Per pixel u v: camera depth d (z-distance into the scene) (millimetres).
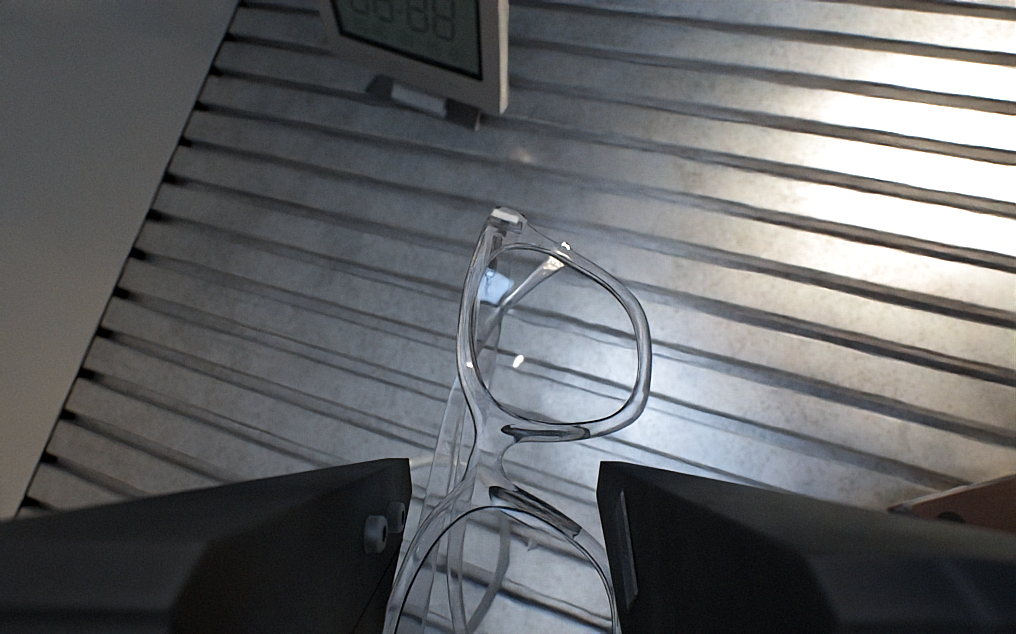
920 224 334
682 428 334
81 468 419
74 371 421
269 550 53
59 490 405
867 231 340
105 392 416
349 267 414
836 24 371
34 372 393
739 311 350
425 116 416
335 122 430
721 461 326
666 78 386
